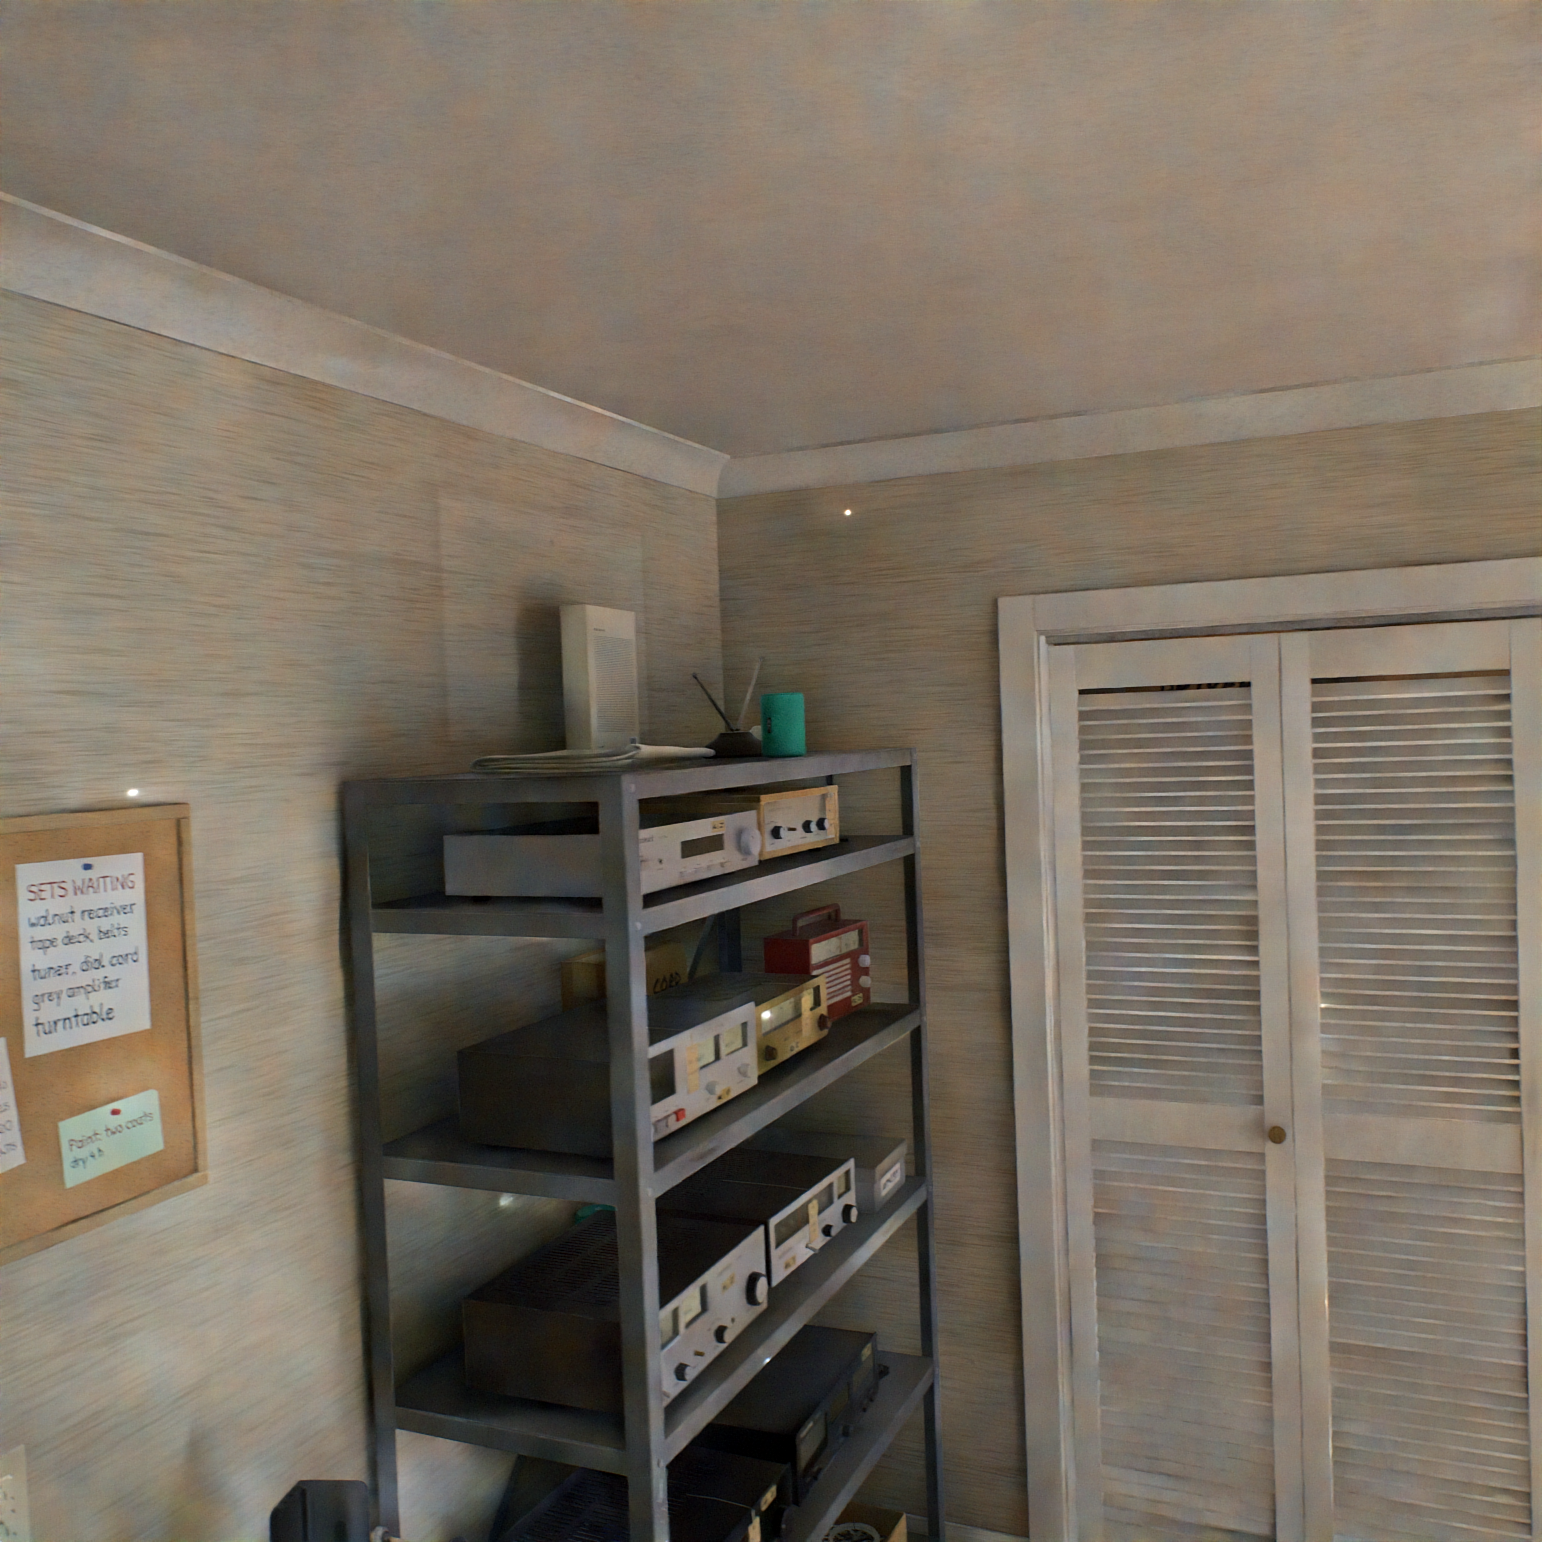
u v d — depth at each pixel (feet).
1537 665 8.434
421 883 7.218
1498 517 8.350
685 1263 7.046
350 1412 6.650
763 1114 7.237
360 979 6.627
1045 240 5.777
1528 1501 8.663
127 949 5.504
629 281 6.093
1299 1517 9.192
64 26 3.773
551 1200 8.227
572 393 8.055
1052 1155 9.548
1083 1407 9.737
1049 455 9.372
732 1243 7.294
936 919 9.857
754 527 10.289
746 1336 7.266
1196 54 4.190
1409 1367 8.934
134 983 5.529
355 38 3.898
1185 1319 9.442
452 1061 7.415
